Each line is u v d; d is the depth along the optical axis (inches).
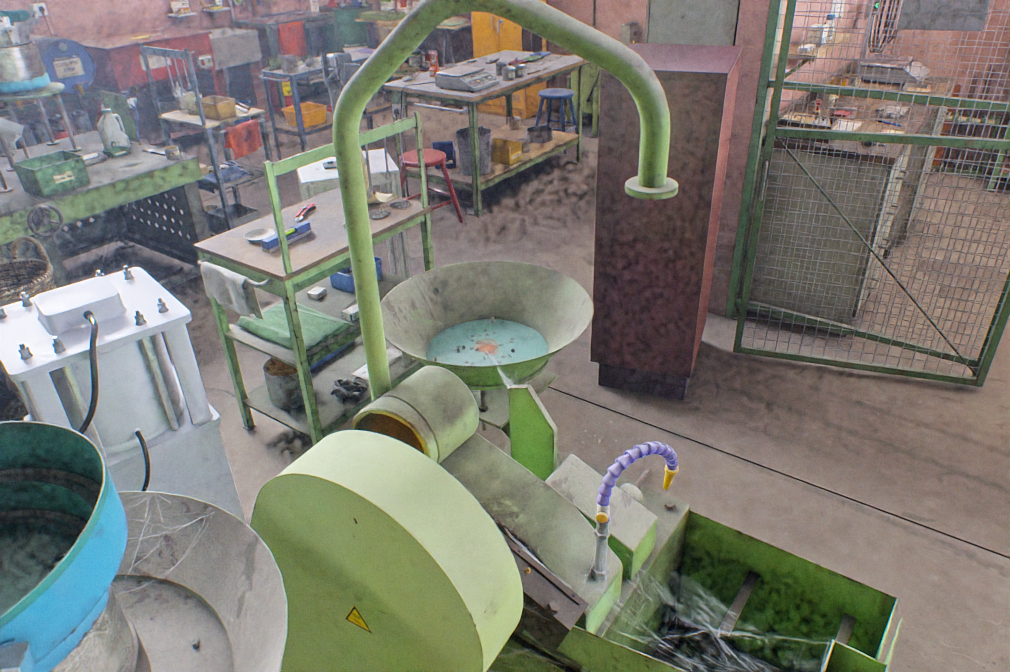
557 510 57.36
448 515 45.17
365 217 51.94
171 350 79.42
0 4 215.51
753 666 71.31
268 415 109.10
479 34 267.38
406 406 54.89
